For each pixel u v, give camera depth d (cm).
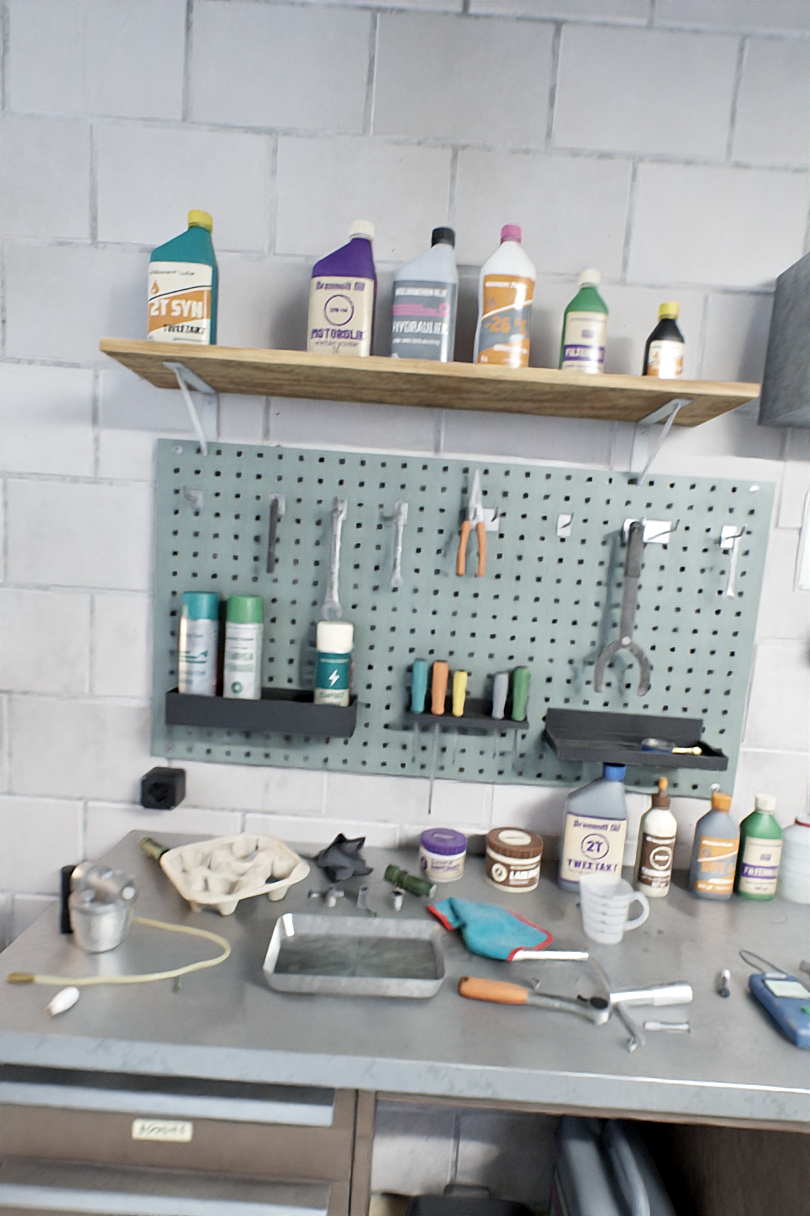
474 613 123.6
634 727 123.6
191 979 86.3
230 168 114.4
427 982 83.4
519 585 120.8
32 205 115.5
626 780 125.2
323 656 115.6
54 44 112.2
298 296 116.8
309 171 114.3
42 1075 76.9
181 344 97.0
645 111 112.5
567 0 110.5
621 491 118.5
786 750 126.8
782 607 122.9
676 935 105.2
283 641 122.6
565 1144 116.4
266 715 115.7
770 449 119.3
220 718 115.8
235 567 120.9
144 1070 75.4
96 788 128.7
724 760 112.2
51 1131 79.9
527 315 105.4
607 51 111.4
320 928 96.1
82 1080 76.6
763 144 112.9
